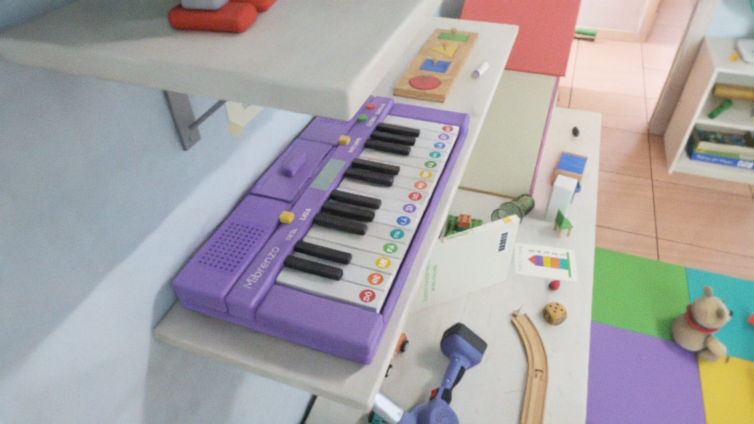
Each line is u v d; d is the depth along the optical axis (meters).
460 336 0.990
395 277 0.515
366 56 0.264
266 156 0.641
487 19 1.230
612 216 2.230
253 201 0.573
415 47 1.002
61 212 0.373
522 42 1.190
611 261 2.017
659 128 2.696
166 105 0.453
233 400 0.697
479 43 1.010
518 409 0.962
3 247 0.336
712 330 1.594
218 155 0.543
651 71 3.299
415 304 1.123
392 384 1.009
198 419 0.619
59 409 0.410
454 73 0.881
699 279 1.935
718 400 1.562
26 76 0.326
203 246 0.520
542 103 1.224
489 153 1.367
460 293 1.168
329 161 0.629
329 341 0.446
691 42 2.386
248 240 0.524
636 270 1.978
